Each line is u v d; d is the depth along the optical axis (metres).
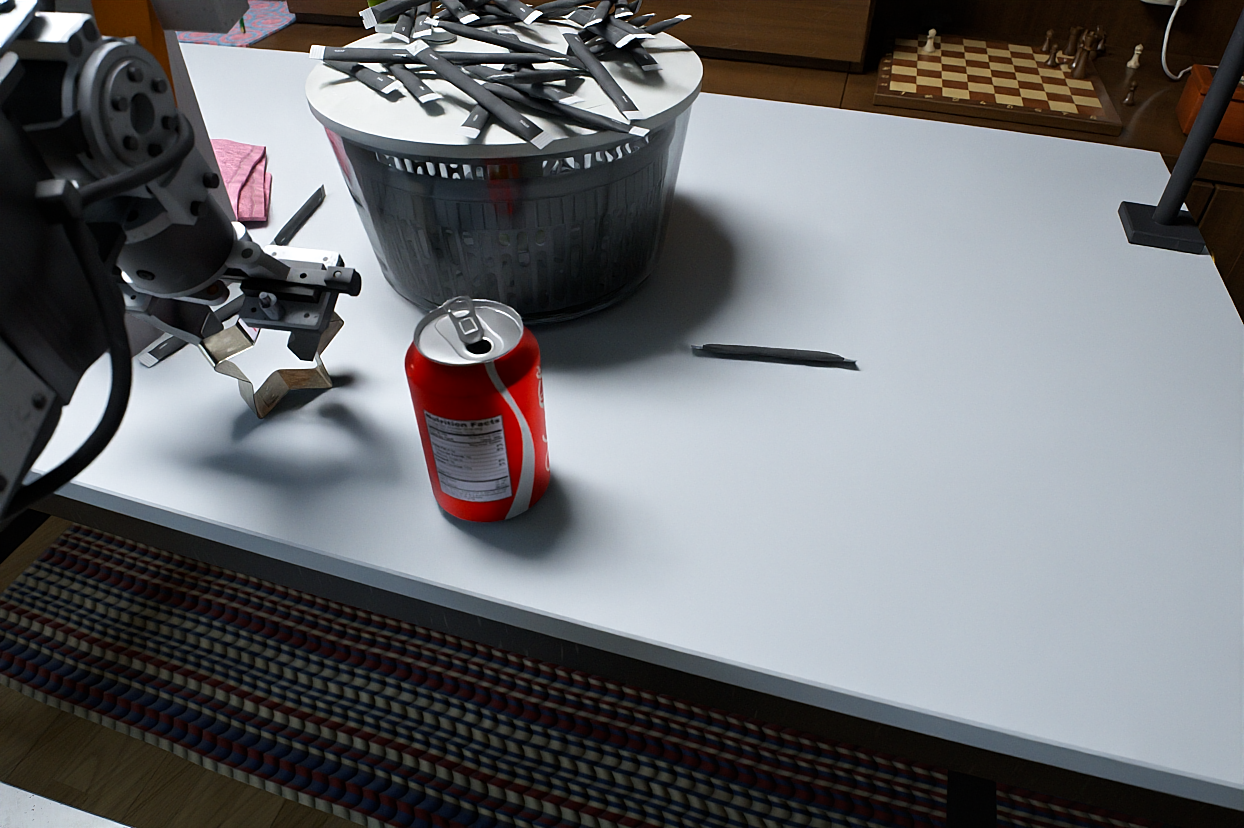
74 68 0.282
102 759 1.142
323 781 1.123
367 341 0.561
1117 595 0.402
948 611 0.395
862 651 0.379
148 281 0.377
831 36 1.078
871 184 0.748
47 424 0.248
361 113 0.475
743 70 1.120
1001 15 1.265
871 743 0.403
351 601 0.468
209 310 0.478
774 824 1.084
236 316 0.584
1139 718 0.351
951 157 0.796
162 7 0.335
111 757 1.145
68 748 1.153
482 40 0.488
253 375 0.532
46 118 0.284
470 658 1.275
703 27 1.118
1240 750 0.339
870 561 0.419
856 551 0.424
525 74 0.424
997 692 0.362
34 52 0.279
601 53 0.523
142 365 0.540
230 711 1.201
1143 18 1.208
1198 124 0.618
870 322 0.580
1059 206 0.720
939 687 0.364
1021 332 0.572
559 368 0.539
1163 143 0.953
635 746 1.168
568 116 0.458
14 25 0.267
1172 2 1.149
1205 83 0.925
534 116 0.465
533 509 0.445
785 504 0.448
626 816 1.092
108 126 0.292
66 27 0.280
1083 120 0.964
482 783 1.125
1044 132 0.969
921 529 0.435
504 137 0.450
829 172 0.766
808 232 0.678
